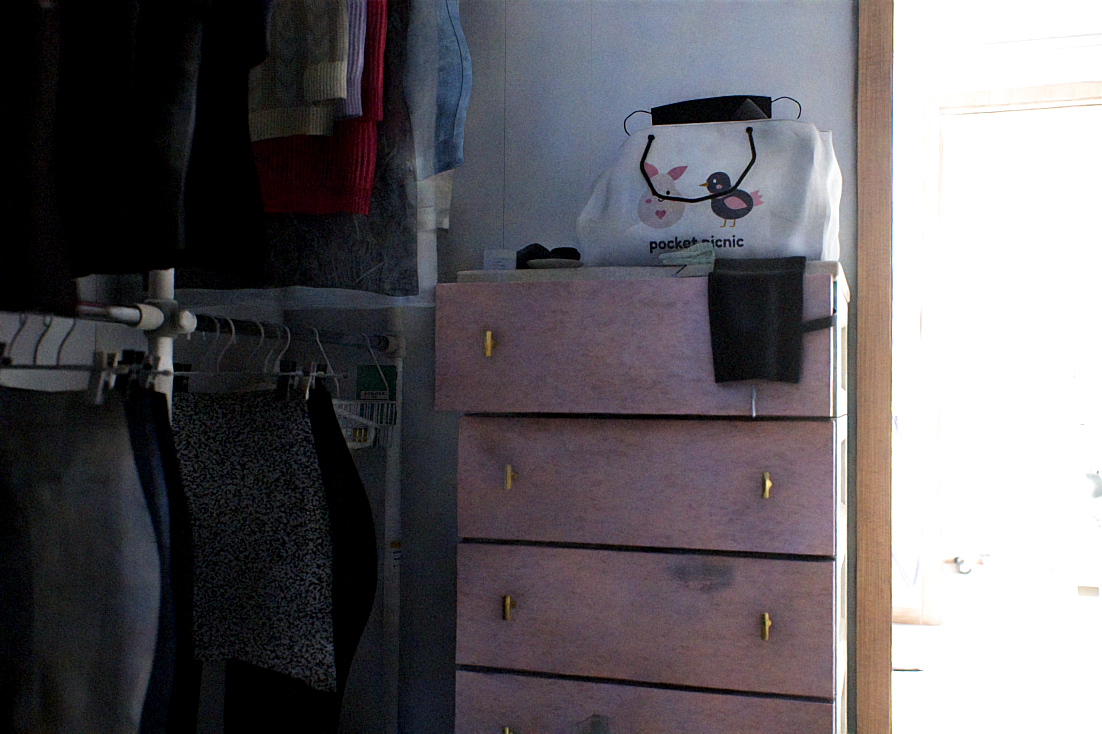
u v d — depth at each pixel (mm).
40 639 1183
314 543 1494
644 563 1609
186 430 1558
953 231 5809
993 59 4160
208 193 1276
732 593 1569
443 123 1711
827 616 1528
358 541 1513
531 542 1957
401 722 2207
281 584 1498
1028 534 5665
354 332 2259
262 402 1523
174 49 1126
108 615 1151
